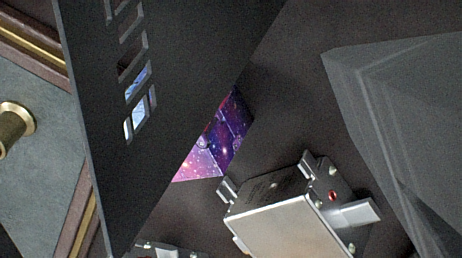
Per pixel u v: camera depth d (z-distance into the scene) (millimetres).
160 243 459
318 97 374
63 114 415
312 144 392
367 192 398
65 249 488
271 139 400
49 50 402
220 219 449
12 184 466
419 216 65
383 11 336
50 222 475
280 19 356
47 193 460
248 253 431
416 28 335
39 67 402
